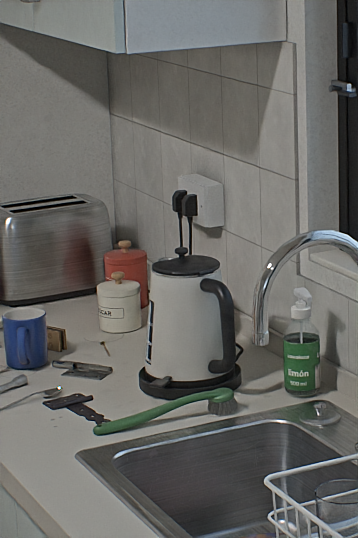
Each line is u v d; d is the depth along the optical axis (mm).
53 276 3084
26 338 2666
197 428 2381
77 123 3309
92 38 2503
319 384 2521
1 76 3202
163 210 3139
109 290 2863
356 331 2477
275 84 2611
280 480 2427
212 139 2874
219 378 2533
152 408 2408
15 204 3145
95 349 2791
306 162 2566
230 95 2777
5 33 3186
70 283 3107
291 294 2668
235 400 2459
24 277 3054
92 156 3343
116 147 3329
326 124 2568
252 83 2689
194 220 2900
